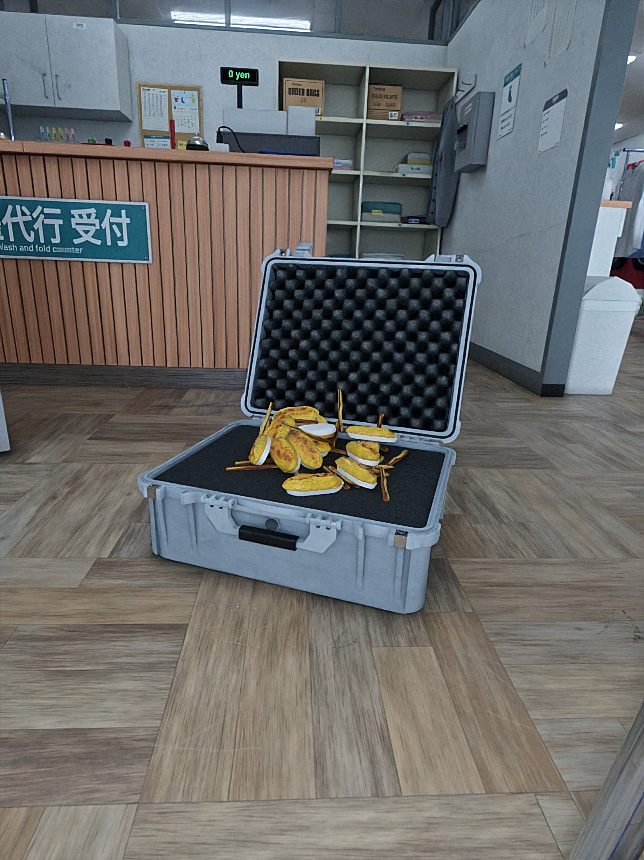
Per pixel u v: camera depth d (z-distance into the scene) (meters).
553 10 2.209
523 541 1.051
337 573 0.825
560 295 2.127
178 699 0.644
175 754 0.573
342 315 1.205
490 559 0.982
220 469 0.961
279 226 1.984
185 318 2.078
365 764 0.570
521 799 0.539
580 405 2.144
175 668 0.692
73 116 3.676
